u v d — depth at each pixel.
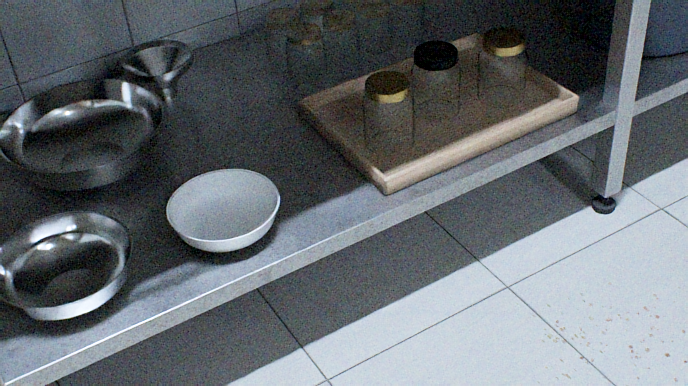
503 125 1.438
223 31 1.726
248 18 1.740
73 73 1.612
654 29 1.536
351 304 1.477
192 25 1.685
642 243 1.545
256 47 1.686
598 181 1.575
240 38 1.715
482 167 1.372
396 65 1.556
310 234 1.280
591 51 1.604
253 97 1.557
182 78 1.618
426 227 1.608
